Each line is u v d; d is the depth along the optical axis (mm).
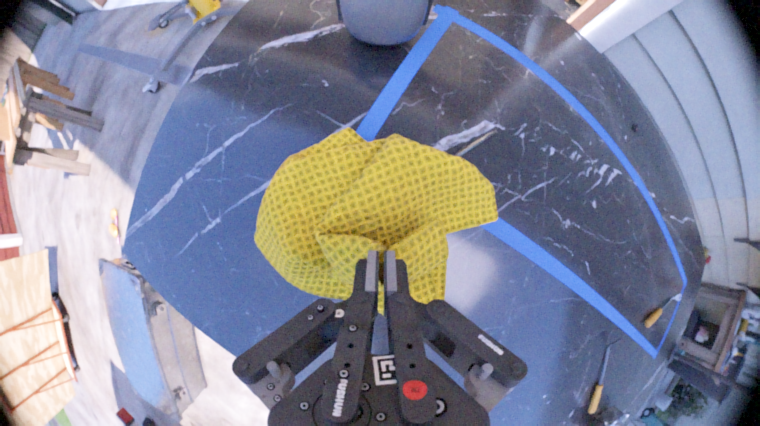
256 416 1015
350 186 222
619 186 247
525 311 253
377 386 80
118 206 951
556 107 242
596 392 254
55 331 785
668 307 263
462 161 220
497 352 87
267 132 241
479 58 238
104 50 868
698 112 203
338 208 203
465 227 244
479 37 237
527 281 251
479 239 248
